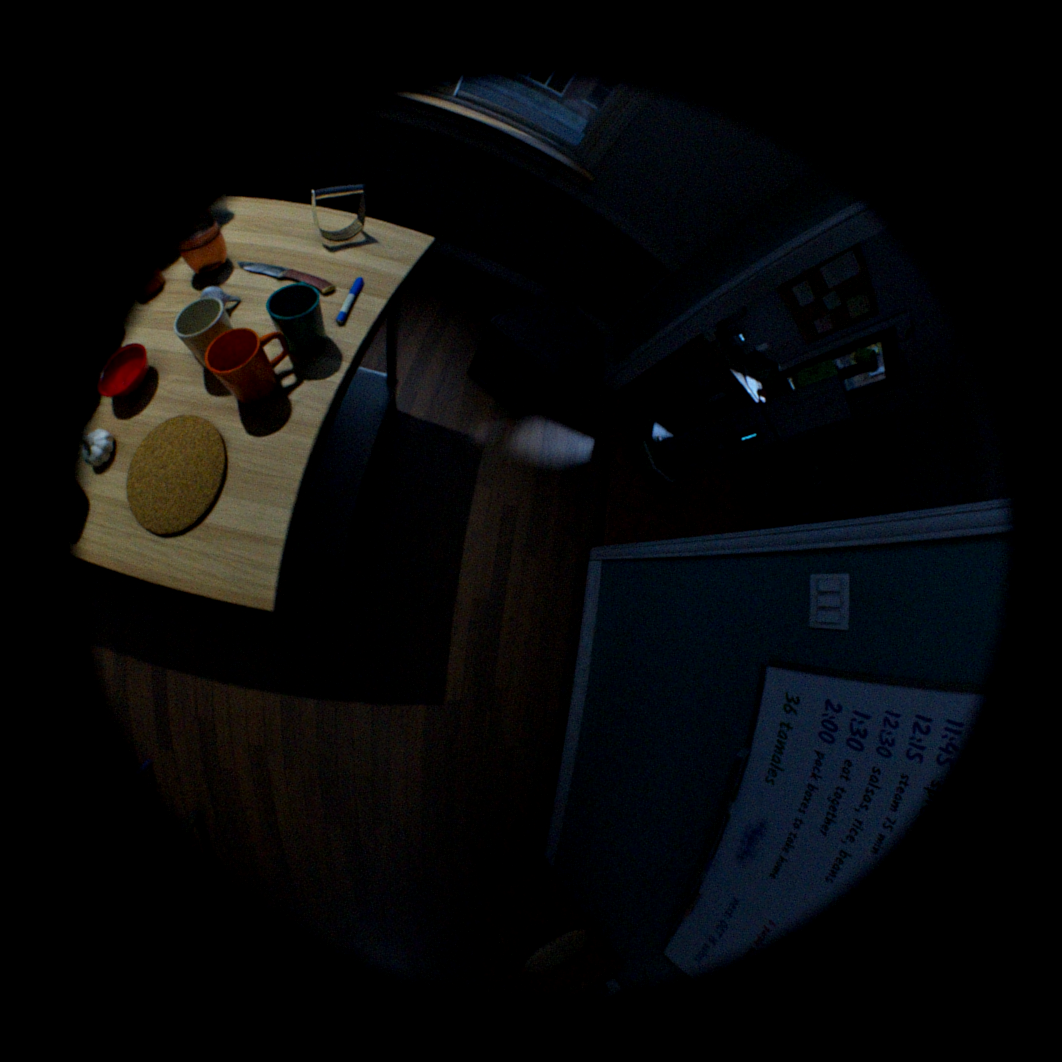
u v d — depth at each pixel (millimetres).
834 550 566
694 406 2248
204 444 229
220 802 493
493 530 1348
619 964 455
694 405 2250
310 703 840
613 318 1782
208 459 234
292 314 273
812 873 271
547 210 1014
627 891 703
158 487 188
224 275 213
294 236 275
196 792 441
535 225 1116
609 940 599
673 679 962
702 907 437
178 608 594
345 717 903
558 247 1258
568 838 1137
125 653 404
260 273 253
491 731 1217
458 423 1306
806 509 2686
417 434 1199
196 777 467
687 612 990
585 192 880
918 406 1324
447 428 1275
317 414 328
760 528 2950
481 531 1317
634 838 819
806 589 622
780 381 1929
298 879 543
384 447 1118
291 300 251
